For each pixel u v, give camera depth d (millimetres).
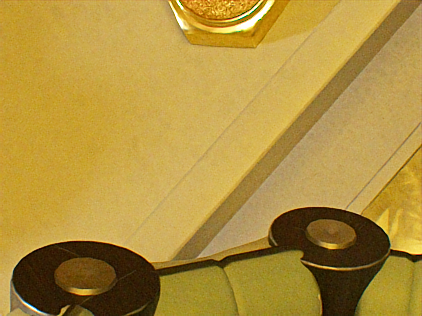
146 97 312
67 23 318
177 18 298
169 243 280
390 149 939
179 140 309
